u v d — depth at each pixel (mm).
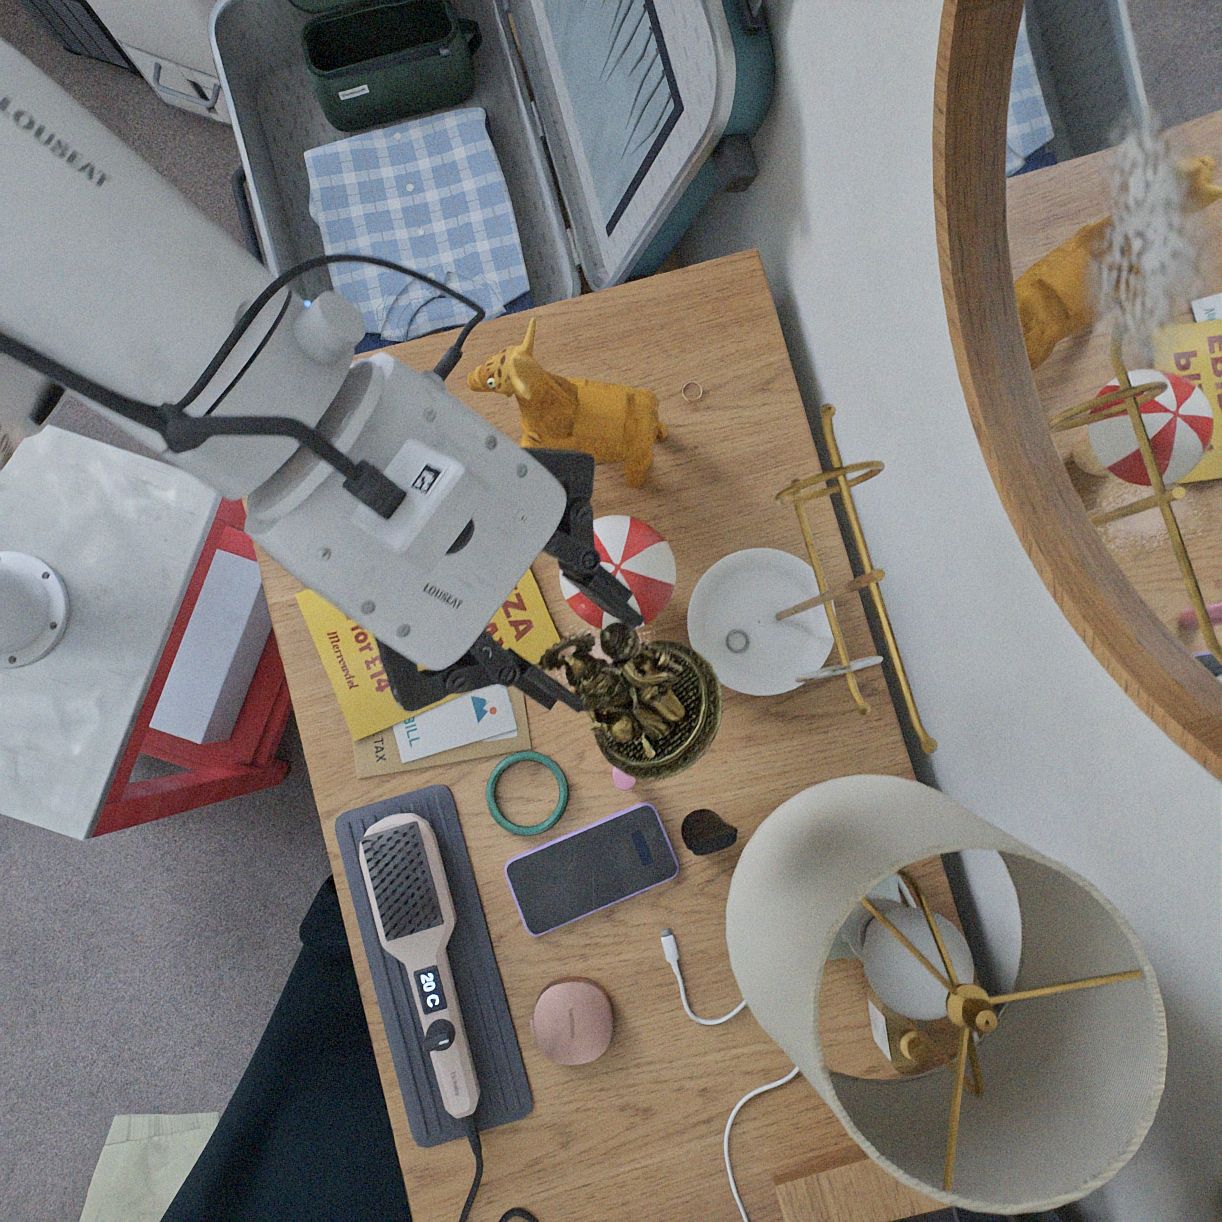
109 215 266
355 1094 1062
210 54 1446
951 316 518
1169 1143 612
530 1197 791
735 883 588
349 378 349
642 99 881
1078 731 568
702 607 822
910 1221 699
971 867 819
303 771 1564
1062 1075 493
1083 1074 478
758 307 857
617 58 903
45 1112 1519
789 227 839
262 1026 1529
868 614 907
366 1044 1068
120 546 985
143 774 1564
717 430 847
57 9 1542
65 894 1547
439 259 1127
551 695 424
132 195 272
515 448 367
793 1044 469
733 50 724
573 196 1045
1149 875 534
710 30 726
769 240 906
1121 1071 451
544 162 1056
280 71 1187
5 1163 1514
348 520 336
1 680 973
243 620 1334
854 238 702
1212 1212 595
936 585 722
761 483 843
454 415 349
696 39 782
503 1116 792
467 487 290
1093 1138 443
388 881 779
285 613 833
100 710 970
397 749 820
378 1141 1042
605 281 1033
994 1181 443
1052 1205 418
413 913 777
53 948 1540
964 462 619
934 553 709
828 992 805
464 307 1127
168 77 1559
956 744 773
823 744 823
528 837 816
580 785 820
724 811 818
